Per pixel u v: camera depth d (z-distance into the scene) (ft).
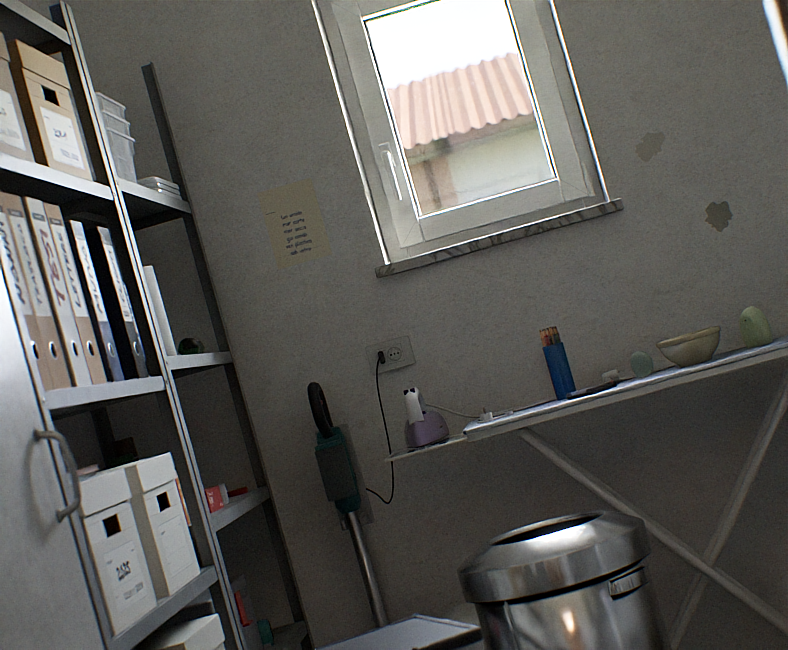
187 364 12.189
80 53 11.540
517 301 14.059
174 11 14.331
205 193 14.298
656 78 13.967
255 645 12.614
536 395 14.040
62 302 9.566
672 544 12.822
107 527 9.728
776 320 13.869
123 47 14.368
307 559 14.203
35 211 9.539
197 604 11.647
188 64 14.317
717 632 13.897
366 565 13.858
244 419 14.052
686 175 13.941
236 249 14.272
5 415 7.875
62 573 8.053
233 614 11.403
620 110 13.992
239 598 12.281
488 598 11.357
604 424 13.989
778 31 4.528
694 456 13.922
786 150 13.869
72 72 11.466
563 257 14.027
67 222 10.249
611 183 13.995
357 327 14.177
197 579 10.689
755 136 13.892
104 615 8.523
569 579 11.113
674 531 13.933
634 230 13.976
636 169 13.977
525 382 14.049
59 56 14.417
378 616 13.845
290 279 14.229
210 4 14.303
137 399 14.340
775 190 13.876
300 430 14.215
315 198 14.211
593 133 14.010
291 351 14.225
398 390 14.143
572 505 14.009
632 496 13.965
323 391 14.199
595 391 12.774
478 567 11.444
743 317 13.126
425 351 14.125
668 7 13.961
